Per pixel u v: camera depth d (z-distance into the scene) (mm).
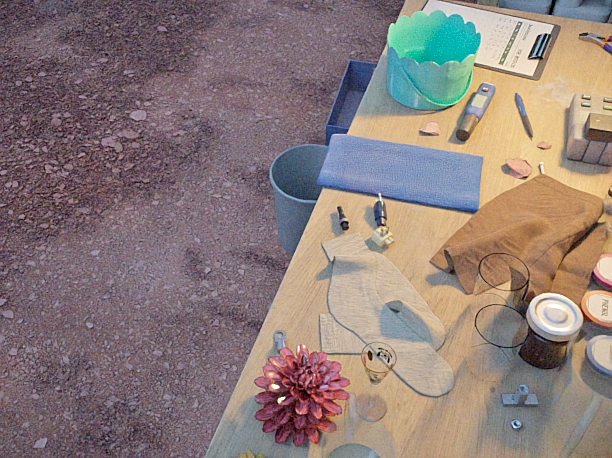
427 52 1609
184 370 2076
